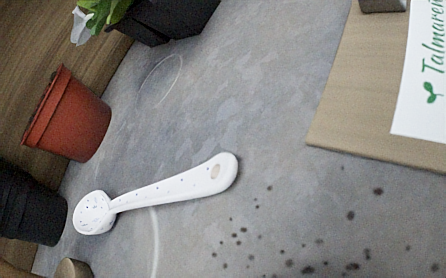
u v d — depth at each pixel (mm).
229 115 162
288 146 125
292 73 143
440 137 74
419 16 95
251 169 133
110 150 263
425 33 91
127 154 232
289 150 123
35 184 264
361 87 106
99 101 297
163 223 159
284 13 172
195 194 138
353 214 90
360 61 111
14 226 226
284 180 118
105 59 374
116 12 227
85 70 357
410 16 99
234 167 126
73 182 309
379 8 110
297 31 155
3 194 218
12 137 298
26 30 288
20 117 303
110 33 371
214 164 137
